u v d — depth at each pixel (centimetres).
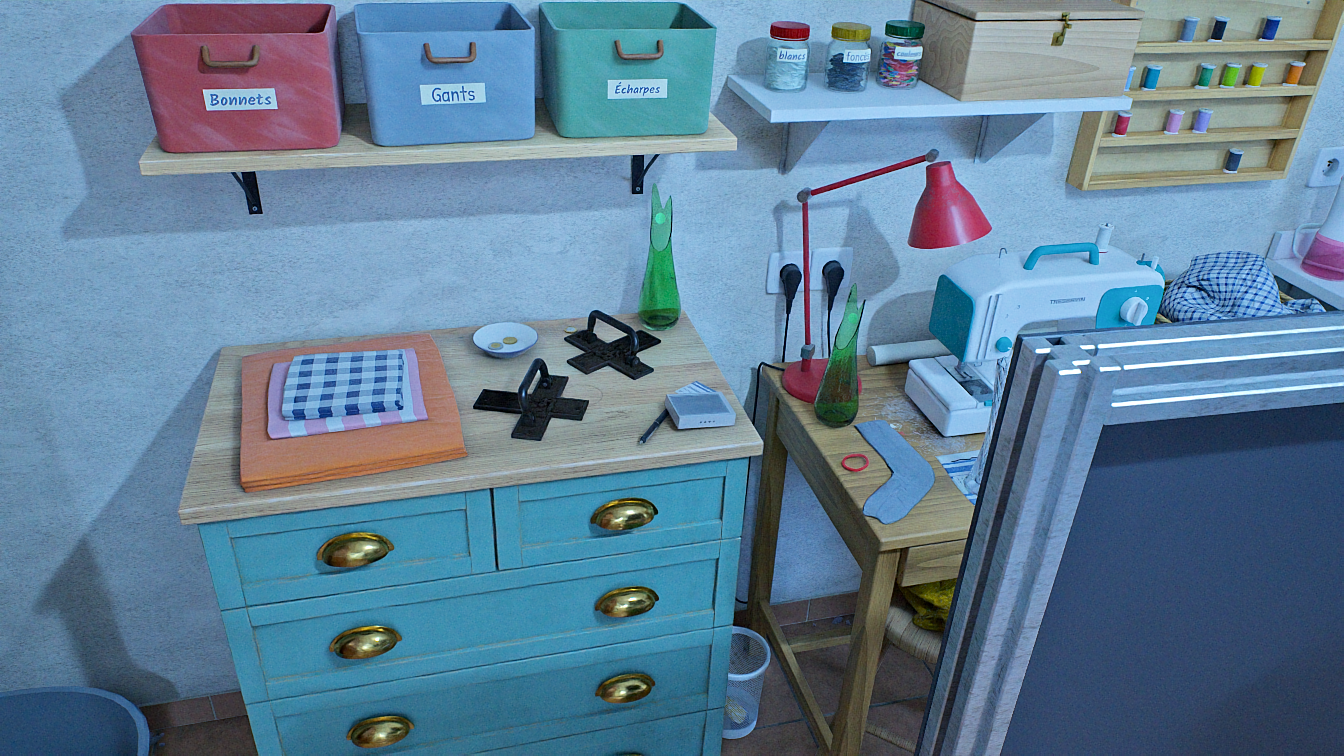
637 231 174.3
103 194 148.6
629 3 151.4
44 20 135.4
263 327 165.5
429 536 140.9
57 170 145.3
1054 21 151.9
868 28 152.3
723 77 164.2
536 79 156.5
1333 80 196.7
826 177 178.5
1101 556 68.7
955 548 153.2
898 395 183.5
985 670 65.9
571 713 167.1
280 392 144.2
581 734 169.3
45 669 188.7
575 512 145.5
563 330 172.7
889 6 165.4
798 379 183.1
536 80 156.6
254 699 146.7
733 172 173.3
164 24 134.2
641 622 159.8
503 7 147.3
